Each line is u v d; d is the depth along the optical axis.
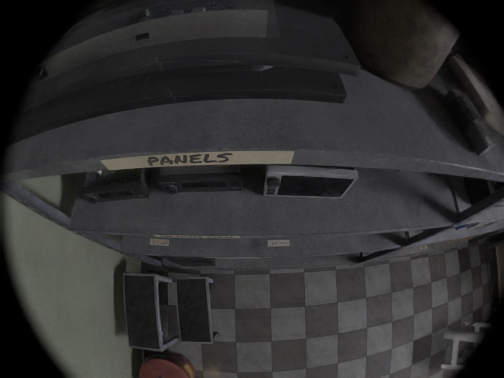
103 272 0.816
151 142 0.206
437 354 1.090
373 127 0.227
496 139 0.263
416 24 0.164
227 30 0.175
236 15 0.159
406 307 1.250
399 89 0.262
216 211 0.520
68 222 0.477
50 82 0.167
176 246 0.800
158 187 0.534
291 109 0.228
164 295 1.235
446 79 0.305
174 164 0.224
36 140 0.207
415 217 0.539
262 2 0.224
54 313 0.451
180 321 0.993
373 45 0.231
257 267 1.254
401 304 1.259
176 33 0.170
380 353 1.135
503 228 0.911
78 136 0.208
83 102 0.212
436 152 0.224
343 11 0.363
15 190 0.272
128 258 1.074
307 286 1.302
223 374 1.078
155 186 0.535
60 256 0.545
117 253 0.963
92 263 0.741
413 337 1.165
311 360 1.131
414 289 1.296
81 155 0.199
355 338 1.182
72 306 0.558
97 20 0.231
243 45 0.176
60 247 0.551
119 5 0.246
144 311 0.816
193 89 0.216
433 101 0.264
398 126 0.232
